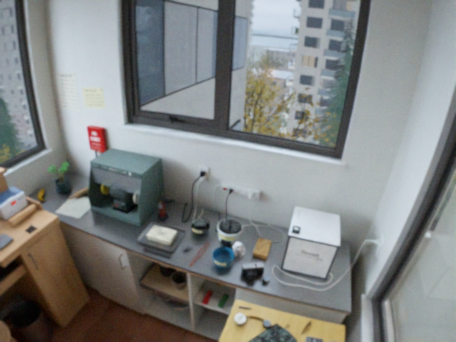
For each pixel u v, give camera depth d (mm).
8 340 1104
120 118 1749
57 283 1530
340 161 1417
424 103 995
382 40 1076
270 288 1262
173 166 1778
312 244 1238
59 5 1507
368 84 1186
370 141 1301
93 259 1678
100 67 1623
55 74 1775
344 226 1565
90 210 1710
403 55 1070
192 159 1705
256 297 1326
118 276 1659
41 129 1870
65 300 1611
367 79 1178
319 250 1240
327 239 1230
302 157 1442
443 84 824
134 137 1780
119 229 1573
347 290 1245
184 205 1841
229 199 1749
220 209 1809
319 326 1108
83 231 1539
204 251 1469
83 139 1958
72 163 2131
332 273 1349
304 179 1519
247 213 1752
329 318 1238
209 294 1591
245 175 1632
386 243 1175
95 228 1559
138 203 1663
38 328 1431
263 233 1628
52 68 1761
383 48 1090
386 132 1253
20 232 1306
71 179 2039
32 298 1575
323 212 1422
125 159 1670
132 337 1692
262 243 1507
